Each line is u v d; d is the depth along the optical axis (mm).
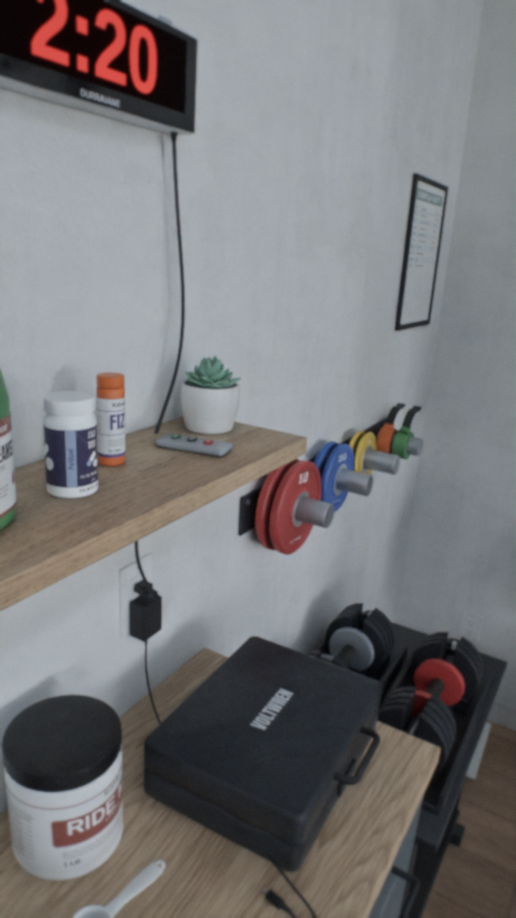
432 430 2198
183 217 875
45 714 763
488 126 1881
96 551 564
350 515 1741
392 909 984
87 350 774
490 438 2102
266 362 1160
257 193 1018
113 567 906
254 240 1040
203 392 857
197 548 1091
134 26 674
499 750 2193
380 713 1251
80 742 724
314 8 1045
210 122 880
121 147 750
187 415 881
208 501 709
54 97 626
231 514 1168
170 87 741
